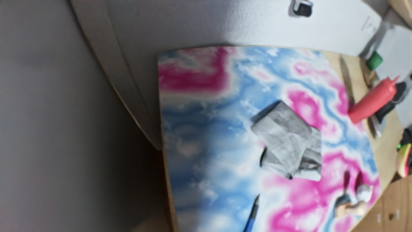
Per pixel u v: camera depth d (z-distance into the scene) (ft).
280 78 1.178
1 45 0.207
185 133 0.930
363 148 0.874
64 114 0.700
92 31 0.930
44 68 0.529
